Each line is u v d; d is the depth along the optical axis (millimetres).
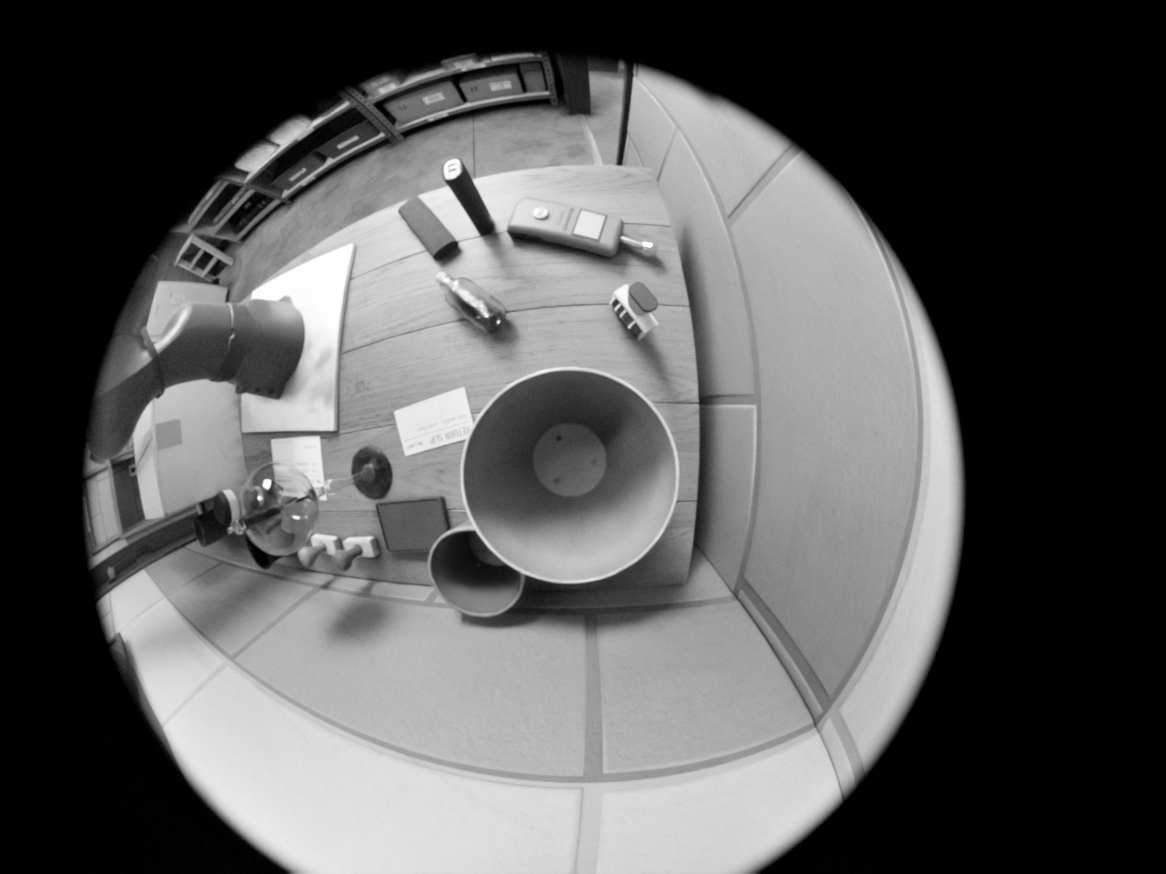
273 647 273
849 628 114
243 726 142
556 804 130
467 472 261
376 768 152
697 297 353
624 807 119
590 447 344
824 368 142
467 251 302
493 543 272
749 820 68
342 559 370
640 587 392
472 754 178
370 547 415
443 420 365
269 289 338
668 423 324
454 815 121
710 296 311
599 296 298
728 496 355
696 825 86
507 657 291
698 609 321
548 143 777
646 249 252
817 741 96
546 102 632
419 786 142
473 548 399
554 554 302
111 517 540
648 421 246
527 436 334
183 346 155
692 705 194
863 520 116
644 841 87
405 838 95
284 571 487
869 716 53
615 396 257
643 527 271
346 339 356
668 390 314
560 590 411
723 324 299
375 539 427
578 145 761
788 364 191
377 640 316
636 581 383
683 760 145
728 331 292
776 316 187
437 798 134
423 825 109
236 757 101
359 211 997
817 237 84
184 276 814
